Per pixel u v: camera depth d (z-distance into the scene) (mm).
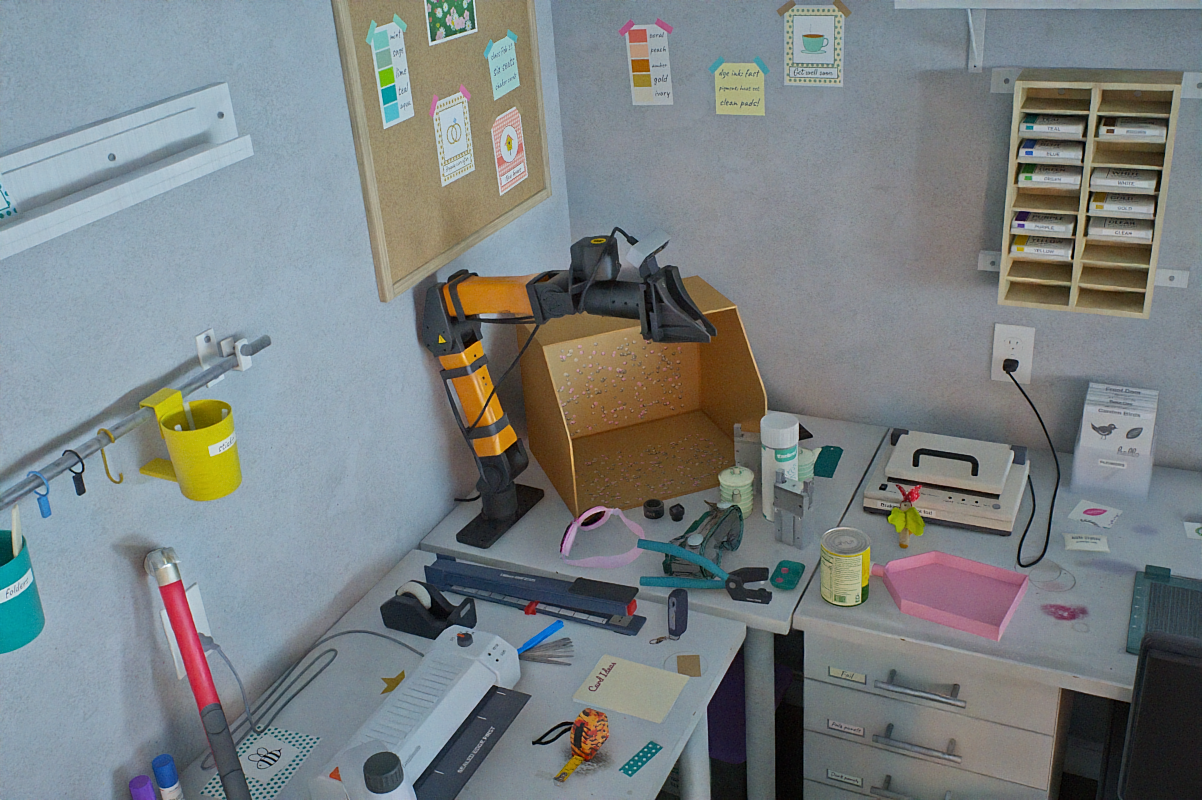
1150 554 1954
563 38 2340
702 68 2244
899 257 2237
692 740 1901
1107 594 1869
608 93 2349
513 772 1618
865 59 2108
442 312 1995
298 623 1861
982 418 2304
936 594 1895
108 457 1475
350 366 1895
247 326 1669
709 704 2487
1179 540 1982
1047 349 2191
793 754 2660
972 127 2079
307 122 1726
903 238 2218
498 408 2098
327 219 1796
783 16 2138
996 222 2132
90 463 1451
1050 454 2257
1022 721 1800
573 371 2378
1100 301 2036
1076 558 1958
